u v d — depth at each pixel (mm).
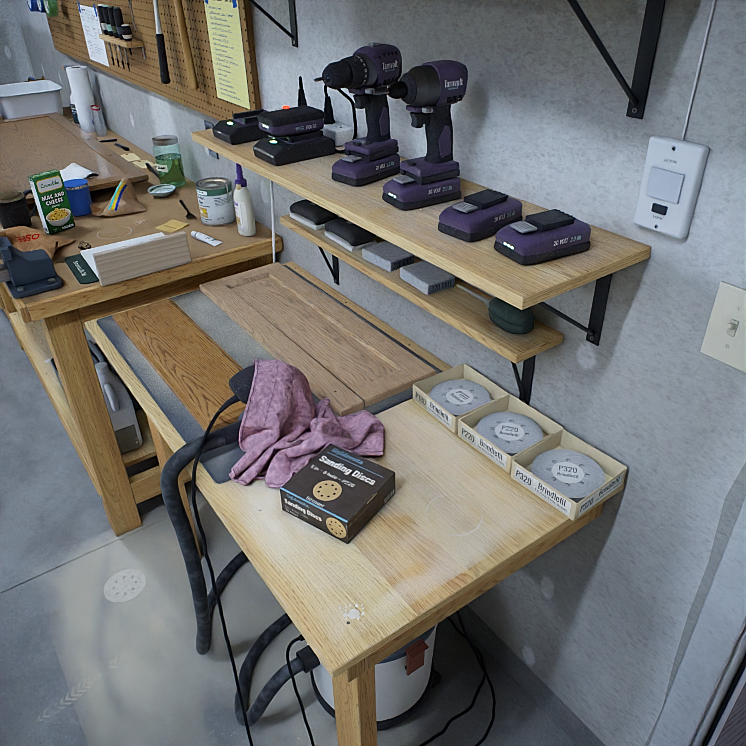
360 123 1484
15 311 3136
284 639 1878
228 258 1937
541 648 1593
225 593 2014
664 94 889
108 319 1719
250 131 1511
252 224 2006
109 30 2481
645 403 1089
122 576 2076
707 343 954
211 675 1792
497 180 1195
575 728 1598
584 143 1018
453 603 1070
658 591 1207
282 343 1561
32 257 1741
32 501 2364
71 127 3008
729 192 861
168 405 1397
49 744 1649
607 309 1089
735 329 911
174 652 1852
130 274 1782
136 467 2503
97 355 2393
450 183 1138
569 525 1196
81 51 3069
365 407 1373
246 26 1716
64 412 2455
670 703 1258
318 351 1536
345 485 1114
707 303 939
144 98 2638
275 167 1354
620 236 1013
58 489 2413
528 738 1633
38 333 2953
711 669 1143
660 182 910
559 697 1599
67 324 1799
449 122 1104
